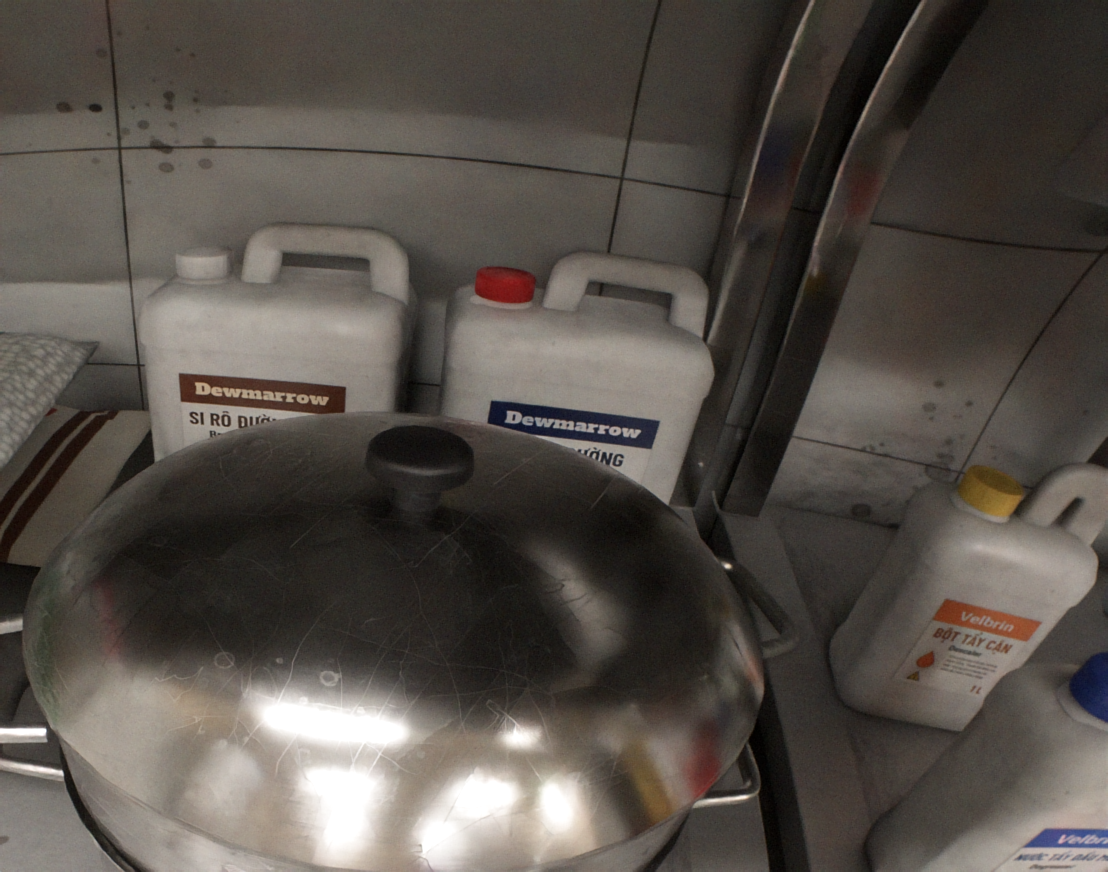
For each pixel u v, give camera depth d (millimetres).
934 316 639
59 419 774
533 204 647
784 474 813
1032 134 522
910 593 531
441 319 755
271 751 292
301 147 637
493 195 647
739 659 337
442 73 565
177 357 626
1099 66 496
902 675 573
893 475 781
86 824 409
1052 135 522
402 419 421
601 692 297
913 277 616
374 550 330
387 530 337
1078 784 347
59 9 556
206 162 657
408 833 288
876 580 584
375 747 286
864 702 603
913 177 554
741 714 331
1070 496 458
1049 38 488
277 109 610
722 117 551
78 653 332
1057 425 687
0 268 765
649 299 698
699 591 338
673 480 648
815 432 767
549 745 288
